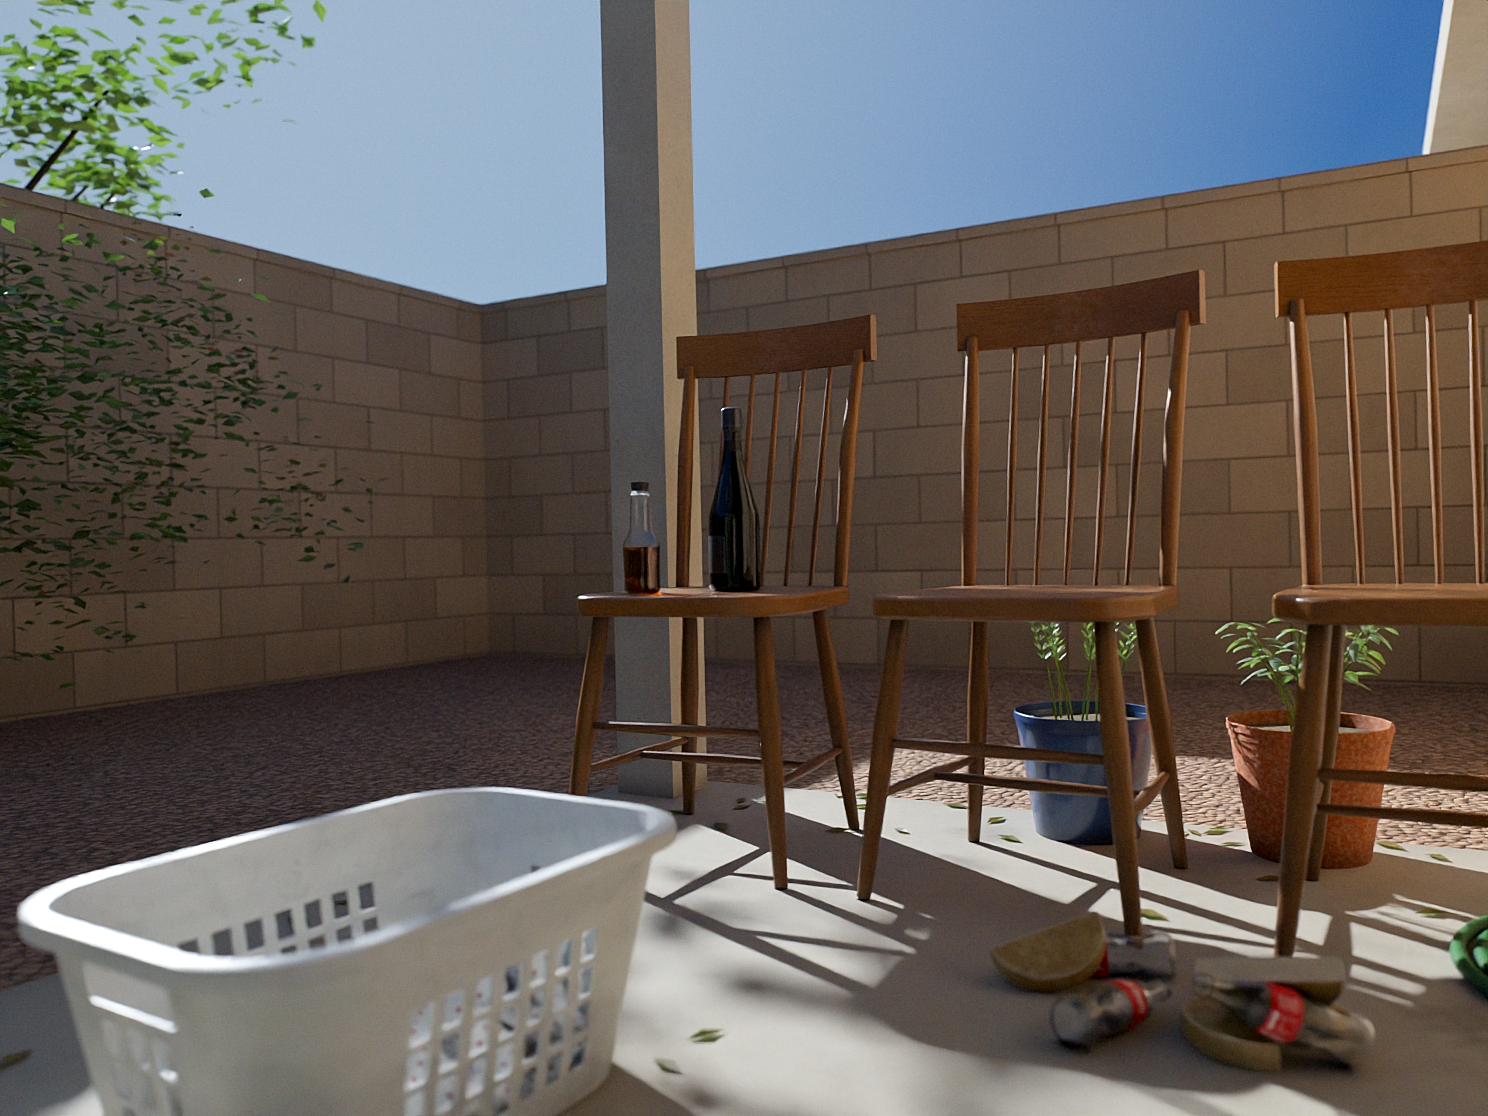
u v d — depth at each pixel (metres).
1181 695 3.856
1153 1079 1.103
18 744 3.366
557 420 5.762
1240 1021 1.163
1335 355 4.073
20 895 1.836
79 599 3.426
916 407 4.840
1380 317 4.002
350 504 5.210
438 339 5.721
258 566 4.772
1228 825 2.112
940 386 4.787
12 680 3.894
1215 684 4.120
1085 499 4.508
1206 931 1.514
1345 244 4.050
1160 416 4.366
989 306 2.036
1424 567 3.953
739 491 1.945
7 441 2.971
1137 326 1.906
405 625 5.496
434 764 2.909
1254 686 4.040
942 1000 1.308
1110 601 1.493
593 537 5.668
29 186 6.001
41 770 2.938
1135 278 4.400
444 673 5.105
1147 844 1.951
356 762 2.960
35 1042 1.243
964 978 1.372
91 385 4.153
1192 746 2.916
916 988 1.345
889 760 1.682
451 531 5.782
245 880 1.108
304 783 2.701
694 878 1.815
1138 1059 1.147
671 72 2.433
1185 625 4.337
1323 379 4.093
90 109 6.180
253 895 1.112
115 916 0.999
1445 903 1.601
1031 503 4.612
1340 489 4.074
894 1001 1.308
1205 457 4.291
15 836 2.234
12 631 3.896
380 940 0.817
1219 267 4.254
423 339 5.629
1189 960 1.412
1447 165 3.888
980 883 1.753
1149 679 1.780
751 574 1.943
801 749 3.007
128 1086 0.975
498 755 3.018
